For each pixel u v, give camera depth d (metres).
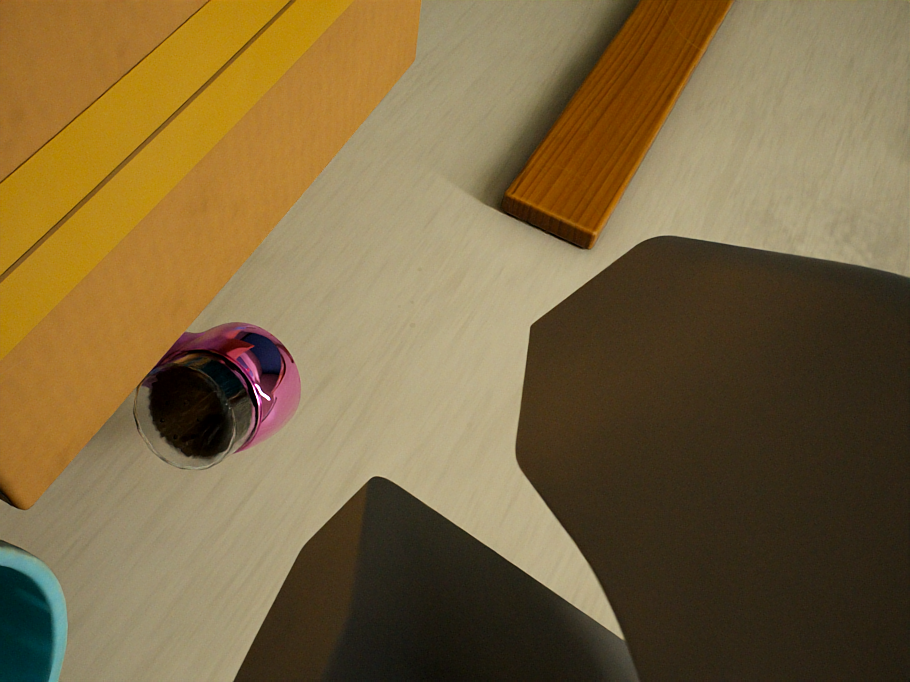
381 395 0.463
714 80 0.680
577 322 0.079
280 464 0.431
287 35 0.289
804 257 0.060
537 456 0.065
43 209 0.218
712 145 0.633
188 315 0.317
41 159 0.209
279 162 0.327
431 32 0.662
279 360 0.361
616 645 0.113
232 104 0.277
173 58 0.238
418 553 0.090
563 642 0.101
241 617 0.385
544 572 0.419
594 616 0.410
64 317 0.248
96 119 0.221
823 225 0.599
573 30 0.692
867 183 0.632
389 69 0.387
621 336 0.070
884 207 0.619
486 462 0.449
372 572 0.080
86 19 0.203
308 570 0.089
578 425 0.063
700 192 0.600
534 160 0.567
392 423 0.454
